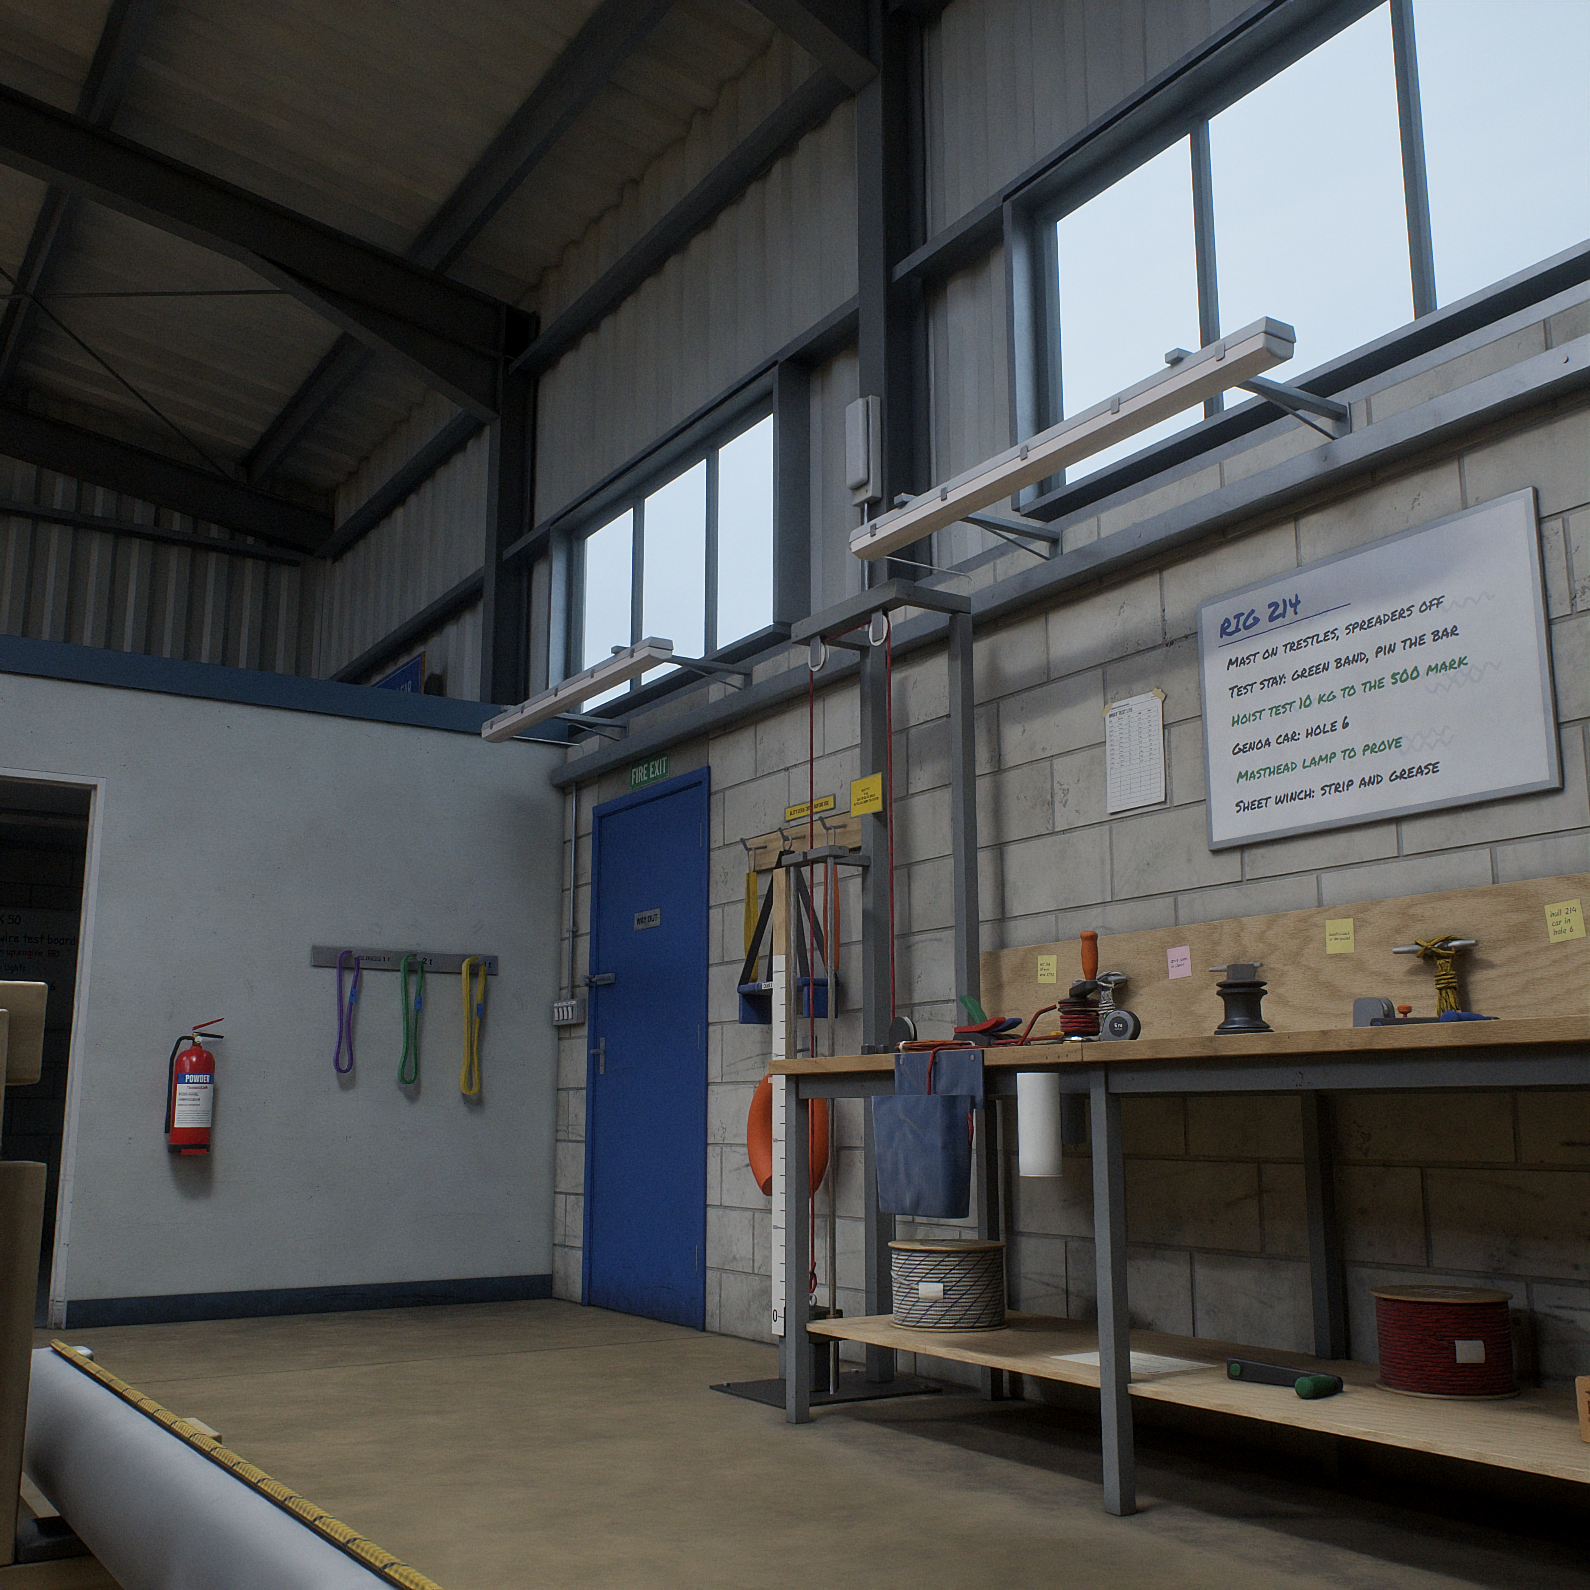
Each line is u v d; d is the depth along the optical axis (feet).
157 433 36.836
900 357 18.612
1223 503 13.272
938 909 16.314
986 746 15.934
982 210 17.110
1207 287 14.674
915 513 14.217
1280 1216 12.373
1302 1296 12.128
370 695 22.747
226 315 31.434
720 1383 15.470
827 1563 9.212
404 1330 19.350
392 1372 16.150
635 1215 21.019
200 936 21.060
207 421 36.061
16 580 34.722
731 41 22.546
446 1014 22.672
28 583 34.877
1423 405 11.725
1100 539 14.477
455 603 30.444
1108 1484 10.399
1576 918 10.475
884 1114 12.086
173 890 20.971
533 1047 23.290
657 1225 20.504
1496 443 11.475
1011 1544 9.621
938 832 16.443
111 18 23.629
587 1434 12.976
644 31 21.666
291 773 22.039
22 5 23.745
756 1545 9.601
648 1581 8.856
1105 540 14.421
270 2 23.094
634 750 21.836
